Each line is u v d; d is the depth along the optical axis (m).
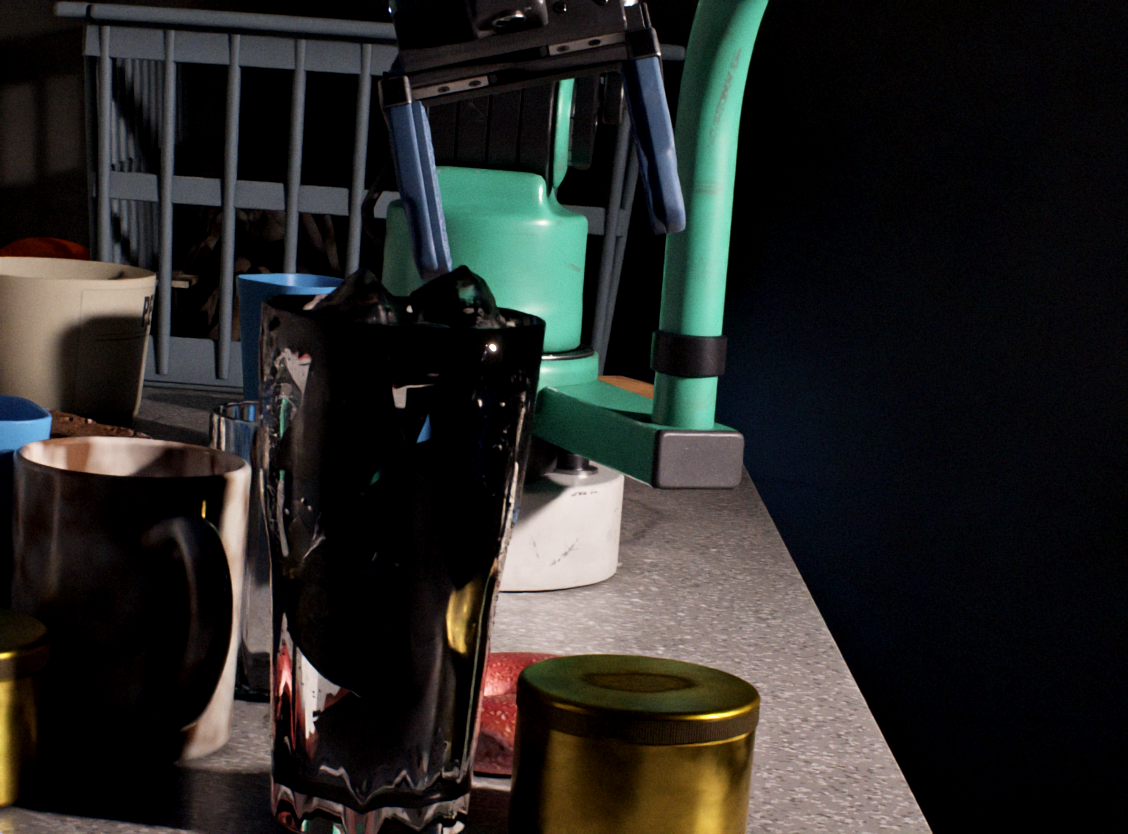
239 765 0.864
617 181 1.679
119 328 1.540
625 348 2.137
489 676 0.923
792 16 2.227
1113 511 2.288
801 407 2.272
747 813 0.808
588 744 0.778
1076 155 2.246
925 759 2.315
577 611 1.143
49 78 2.225
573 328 1.199
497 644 1.069
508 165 1.179
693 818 0.783
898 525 2.287
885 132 2.241
